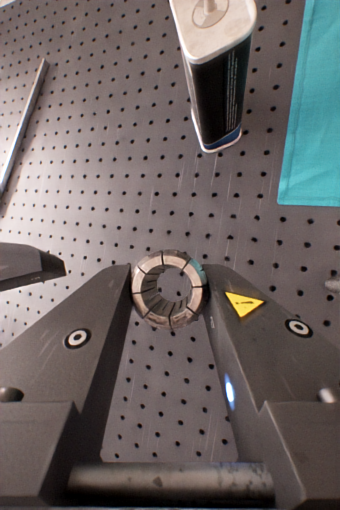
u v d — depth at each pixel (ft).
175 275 0.764
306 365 0.171
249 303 0.244
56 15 1.086
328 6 0.645
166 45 0.843
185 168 0.778
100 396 0.182
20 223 1.076
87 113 0.966
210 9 0.416
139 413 0.777
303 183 0.637
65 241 0.961
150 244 0.808
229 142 0.711
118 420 0.806
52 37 1.086
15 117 1.148
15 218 1.092
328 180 0.615
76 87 1.002
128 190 0.860
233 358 0.186
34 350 0.190
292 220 0.644
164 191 0.802
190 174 0.770
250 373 0.164
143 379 0.781
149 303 0.306
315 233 0.620
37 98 1.095
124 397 0.812
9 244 0.300
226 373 0.209
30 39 1.147
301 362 0.173
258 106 0.702
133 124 0.875
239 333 0.203
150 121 0.848
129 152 0.870
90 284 0.292
